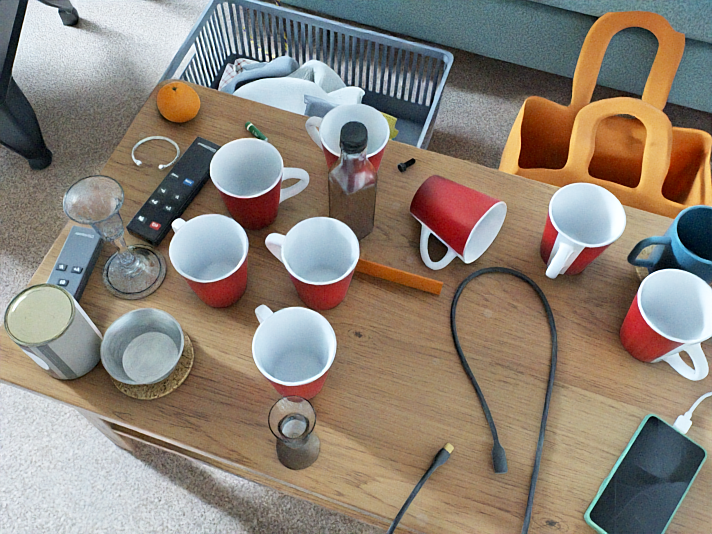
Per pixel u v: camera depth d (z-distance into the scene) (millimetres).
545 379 851
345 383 844
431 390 842
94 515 1167
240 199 857
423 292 905
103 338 815
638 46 1327
